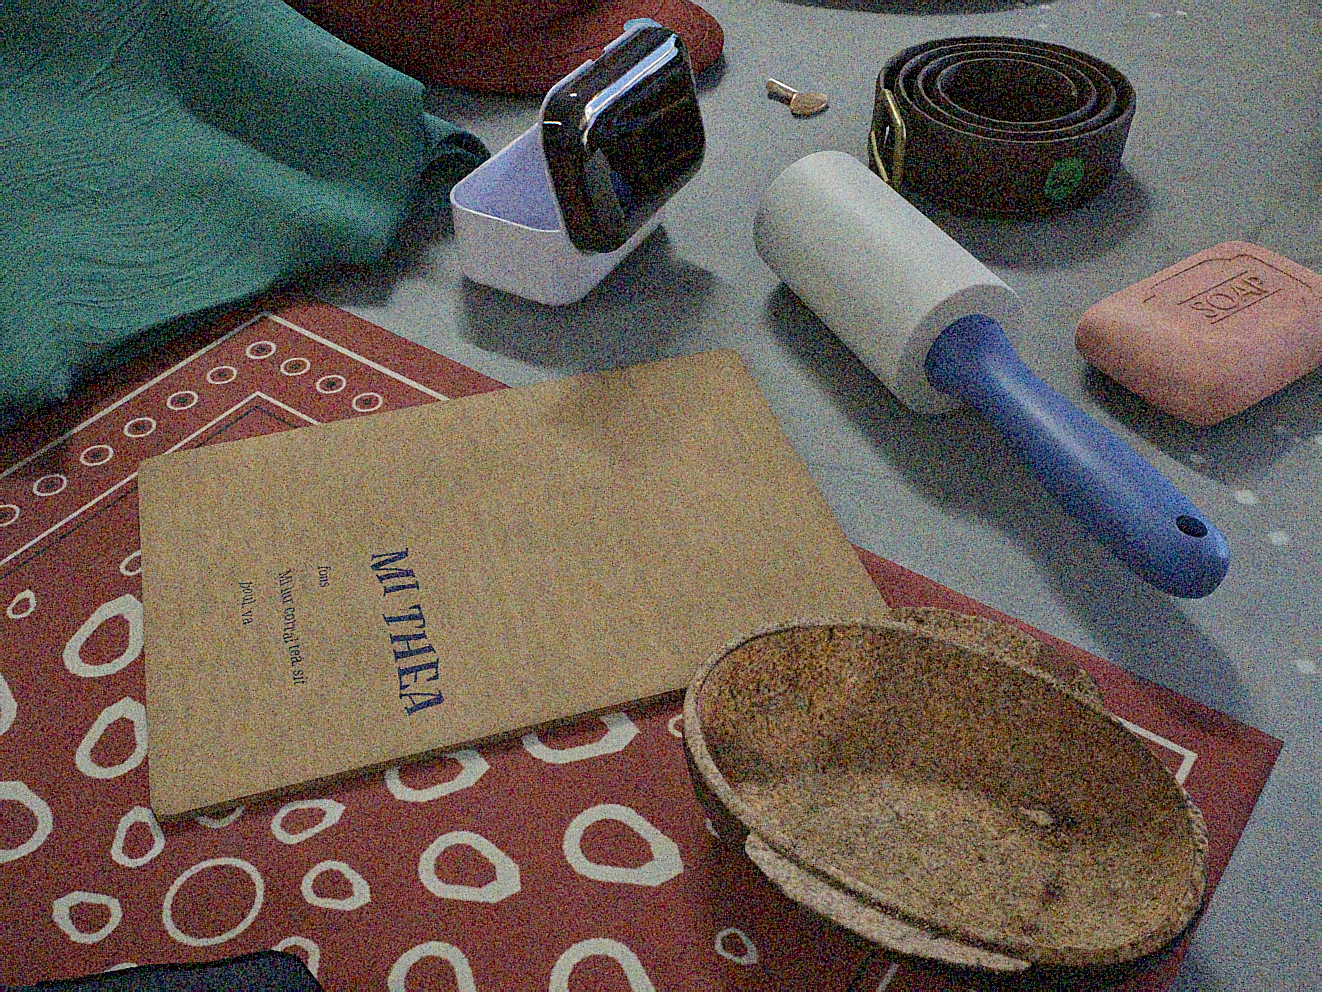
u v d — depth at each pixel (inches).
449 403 18.77
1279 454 18.09
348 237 20.82
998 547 16.84
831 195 19.29
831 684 14.58
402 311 20.69
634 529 16.89
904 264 18.00
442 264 21.64
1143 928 12.35
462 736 14.56
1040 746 13.90
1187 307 18.69
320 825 13.93
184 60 24.22
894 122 21.44
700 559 16.50
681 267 21.52
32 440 18.48
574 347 19.98
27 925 13.14
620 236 19.57
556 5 26.28
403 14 25.79
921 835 13.54
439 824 13.93
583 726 14.83
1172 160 23.88
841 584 16.17
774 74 26.50
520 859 13.62
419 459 17.90
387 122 21.65
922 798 13.86
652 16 26.82
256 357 19.83
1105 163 22.37
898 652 14.33
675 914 13.15
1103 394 19.06
